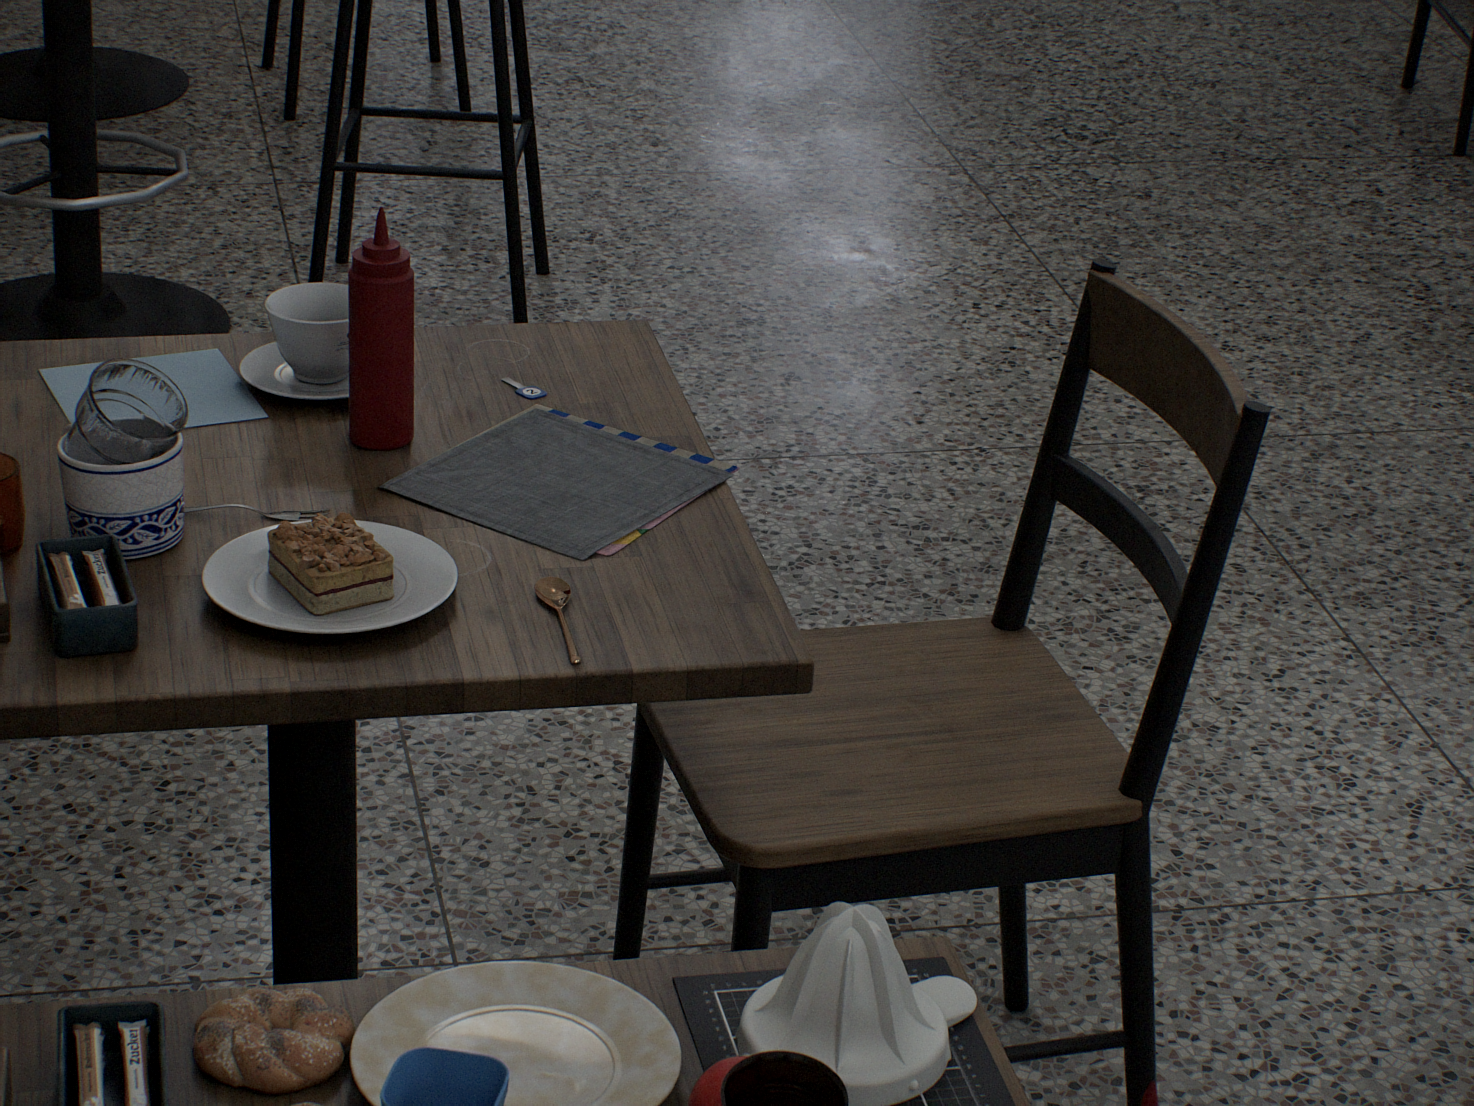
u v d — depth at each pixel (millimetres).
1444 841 3647
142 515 2451
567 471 2647
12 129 5728
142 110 5843
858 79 6226
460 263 5205
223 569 2427
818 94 6126
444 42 6330
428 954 3341
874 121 5988
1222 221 5563
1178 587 2751
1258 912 3490
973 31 6568
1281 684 3984
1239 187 5735
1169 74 6355
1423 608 4199
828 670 2972
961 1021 1939
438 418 2745
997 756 2837
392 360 2640
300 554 2394
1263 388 4870
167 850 3506
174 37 6284
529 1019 1909
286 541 2402
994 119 6033
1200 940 3433
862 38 6485
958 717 2900
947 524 4371
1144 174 5777
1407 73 6329
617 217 5440
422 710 2319
